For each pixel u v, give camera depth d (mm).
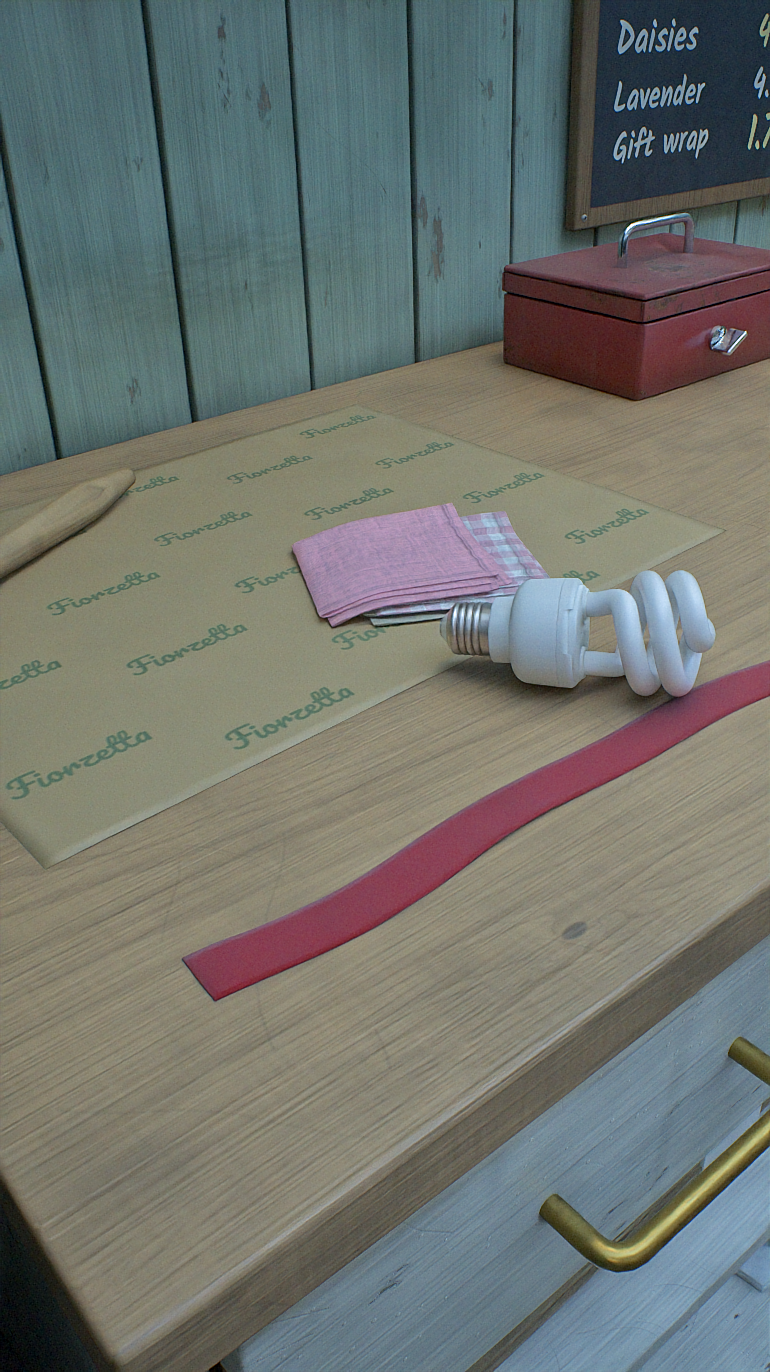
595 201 1072
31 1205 319
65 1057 364
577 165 1042
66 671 574
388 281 977
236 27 798
